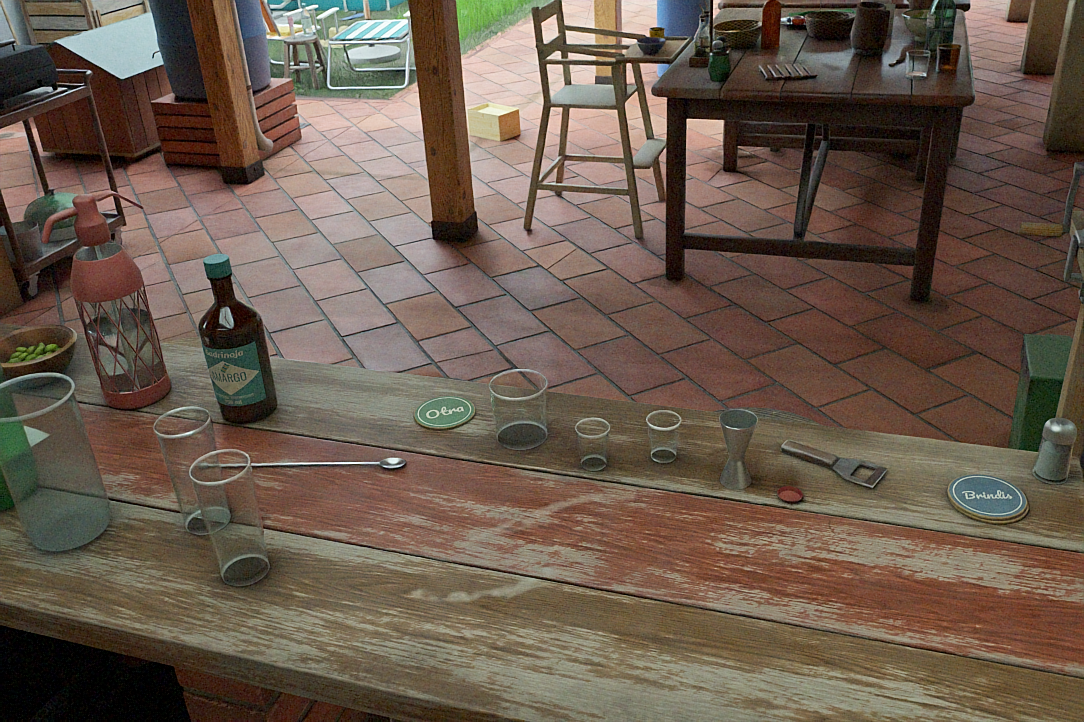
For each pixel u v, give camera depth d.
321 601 1.139
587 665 1.034
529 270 4.188
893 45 3.997
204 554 1.223
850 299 3.796
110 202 5.224
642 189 4.972
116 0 7.395
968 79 3.492
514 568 1.171
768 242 3.842
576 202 4.860
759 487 1.281
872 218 4.487
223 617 1.124
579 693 1.002
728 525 1.219
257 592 1.158
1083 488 1.245
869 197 4.715
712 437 1.386
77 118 5.770
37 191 5.456
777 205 4.686
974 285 3.845
